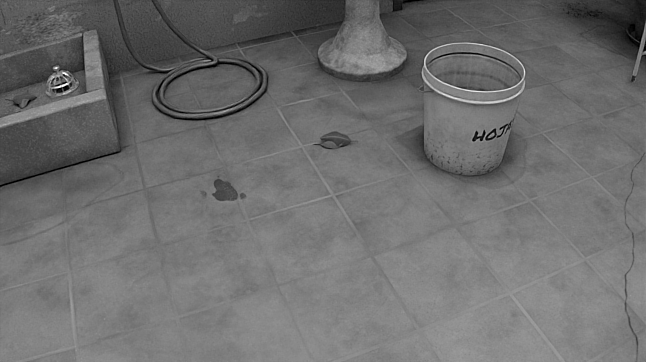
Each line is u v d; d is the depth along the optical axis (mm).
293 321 1023
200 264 1139
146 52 1797
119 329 1017
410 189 1288
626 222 1169
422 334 988
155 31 1767
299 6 1906
